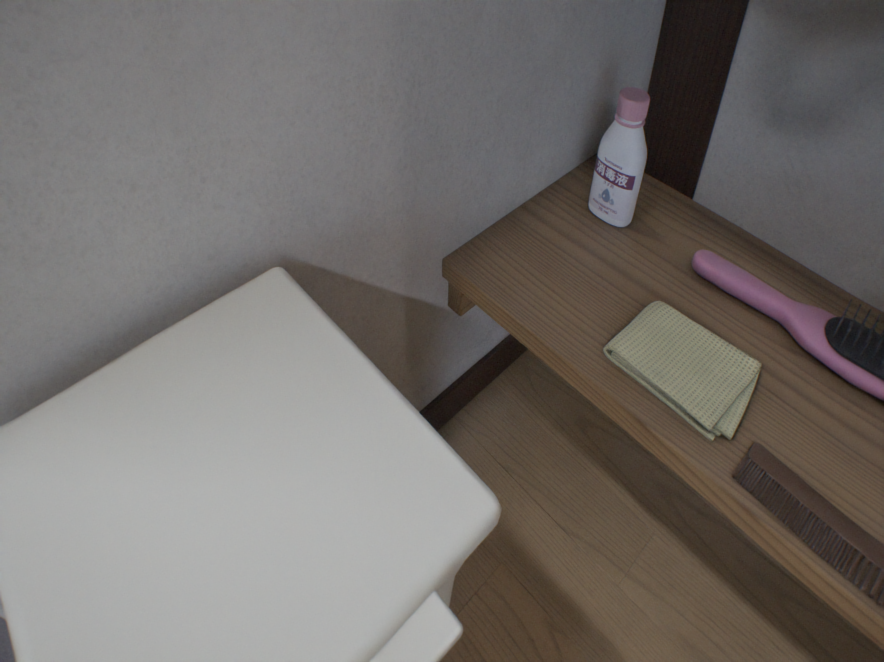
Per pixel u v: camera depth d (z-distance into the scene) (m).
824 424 0.441
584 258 0.568
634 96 0.536
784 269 0.567
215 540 0.259
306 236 0.425
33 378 0.320
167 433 0.296
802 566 0.373
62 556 0.251
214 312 0.355
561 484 0.662
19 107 0.262
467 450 0.688
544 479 0.665
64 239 0.300
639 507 0.646
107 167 0.301
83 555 0.251
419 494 0.277
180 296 0.370
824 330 0.483
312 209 0.418
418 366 0.620
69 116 0.277
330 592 0.246
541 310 0.517
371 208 0.462
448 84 0.465
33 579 0.244
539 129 0.591
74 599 0.239
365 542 0.261
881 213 0.585
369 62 0.398
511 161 0.579
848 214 0.609
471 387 0.720
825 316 0.497
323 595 0.245
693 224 0.611
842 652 0.547
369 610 0.241
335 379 0.322
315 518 0.268
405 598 0.246
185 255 0.360
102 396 0.310
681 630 0.558
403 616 0.244
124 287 0.338
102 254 0.320
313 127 0.388
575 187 0.652
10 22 0.249
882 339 0.453
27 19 0.252
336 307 0.482
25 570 0.247
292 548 0.258
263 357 0.332
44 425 0.296
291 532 0.263
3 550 0.253
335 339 0.343
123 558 0.251
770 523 0.385
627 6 0.611
